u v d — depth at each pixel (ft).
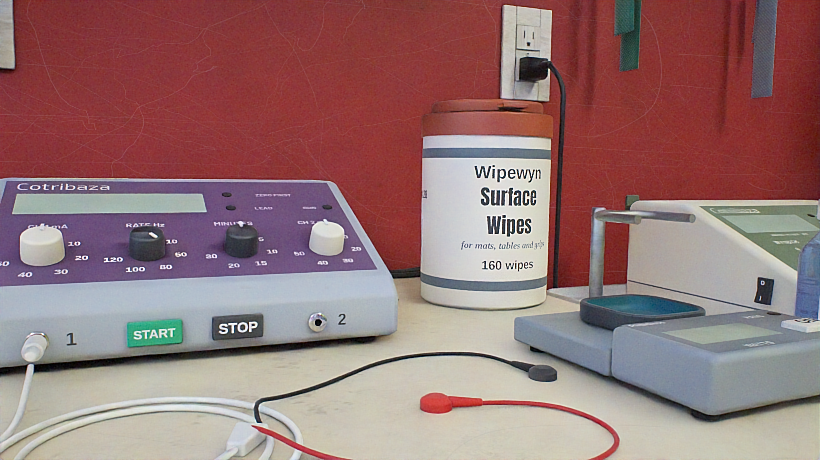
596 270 1.629
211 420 1.108
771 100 3.429
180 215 1.700
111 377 1.326
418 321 1.853
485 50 2.796
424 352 1.539
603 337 1.398
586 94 3.003
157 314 1.395
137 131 2.321
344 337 1.563
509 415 1.149
